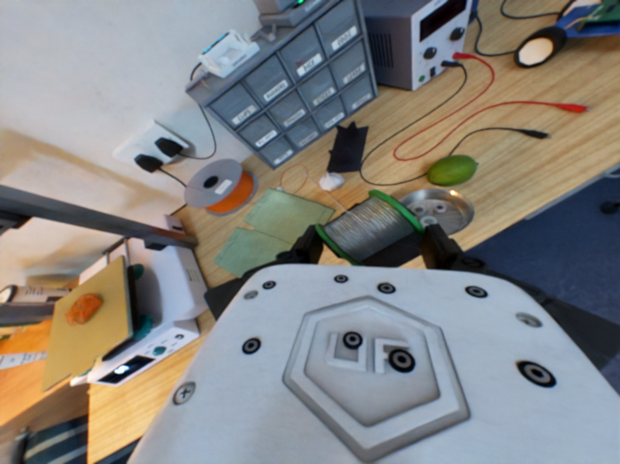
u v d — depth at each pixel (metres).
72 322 0.394
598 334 0.067
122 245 0.614
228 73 0.383
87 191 0.545
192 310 0.414
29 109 0.391
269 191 0.528
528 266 0.879
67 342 0.403
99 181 0.539
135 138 0.472
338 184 0.431
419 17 0.358
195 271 0.490
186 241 0.523
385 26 0.402
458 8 0.374
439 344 0.051
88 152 0.481
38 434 0.842
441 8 0.361
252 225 0.508
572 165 0.305
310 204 0.463
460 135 0.396
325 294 0.071
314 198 0.473
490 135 0.373
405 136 0.446
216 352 0.057
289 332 0.059
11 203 0.299
